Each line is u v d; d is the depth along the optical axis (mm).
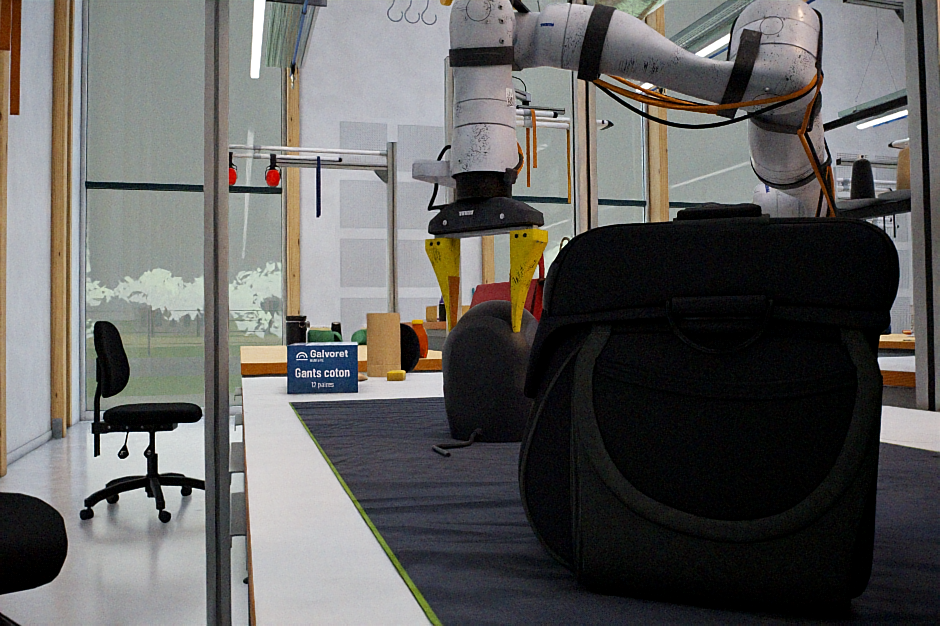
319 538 468
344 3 8069
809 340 326
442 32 8351
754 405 329
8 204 5115
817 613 326
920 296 1103
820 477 320
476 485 613
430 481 631
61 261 6313
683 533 339
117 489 3679
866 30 9912
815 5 9701
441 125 8321
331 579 392
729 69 798
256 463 727
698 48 6749
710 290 338
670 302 340
